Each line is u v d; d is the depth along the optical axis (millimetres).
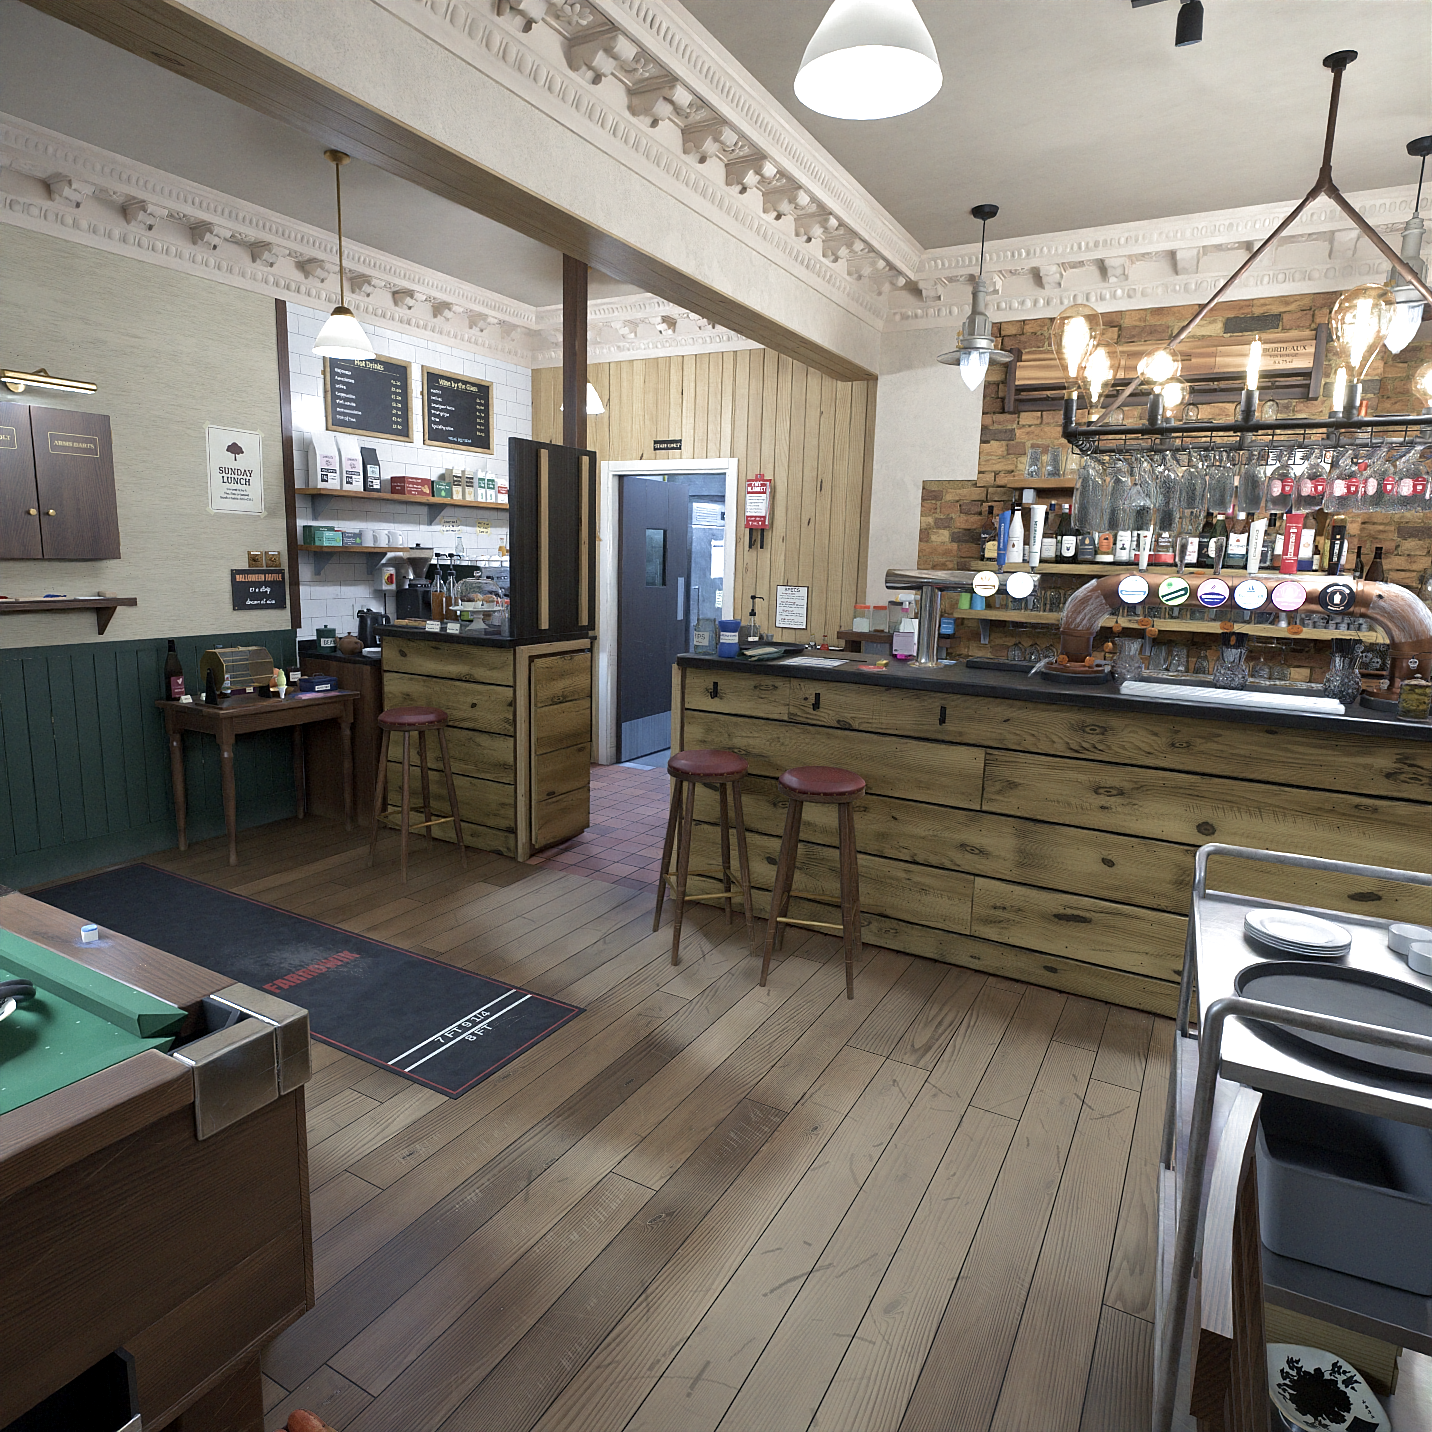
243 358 4600
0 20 2760
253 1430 1521
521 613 4272
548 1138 2403
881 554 5247
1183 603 3127
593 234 2926
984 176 3685
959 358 4229
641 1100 2579
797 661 3676
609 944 3585
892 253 4401
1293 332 4163
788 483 5581
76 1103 1163
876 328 4989
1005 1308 1900
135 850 4387
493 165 2468
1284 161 3469
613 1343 1790
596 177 2843
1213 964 1615
